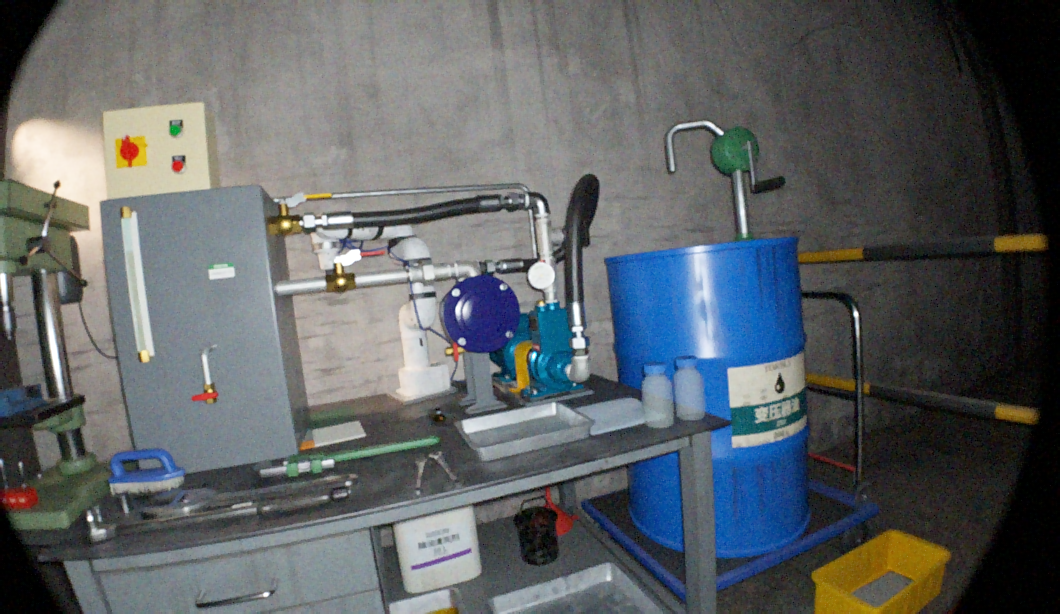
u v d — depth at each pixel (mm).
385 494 783
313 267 1509
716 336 1216
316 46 1491
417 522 1264
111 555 613
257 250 983
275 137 1463
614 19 1818
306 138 1492
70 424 1121
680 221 1925
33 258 1002
